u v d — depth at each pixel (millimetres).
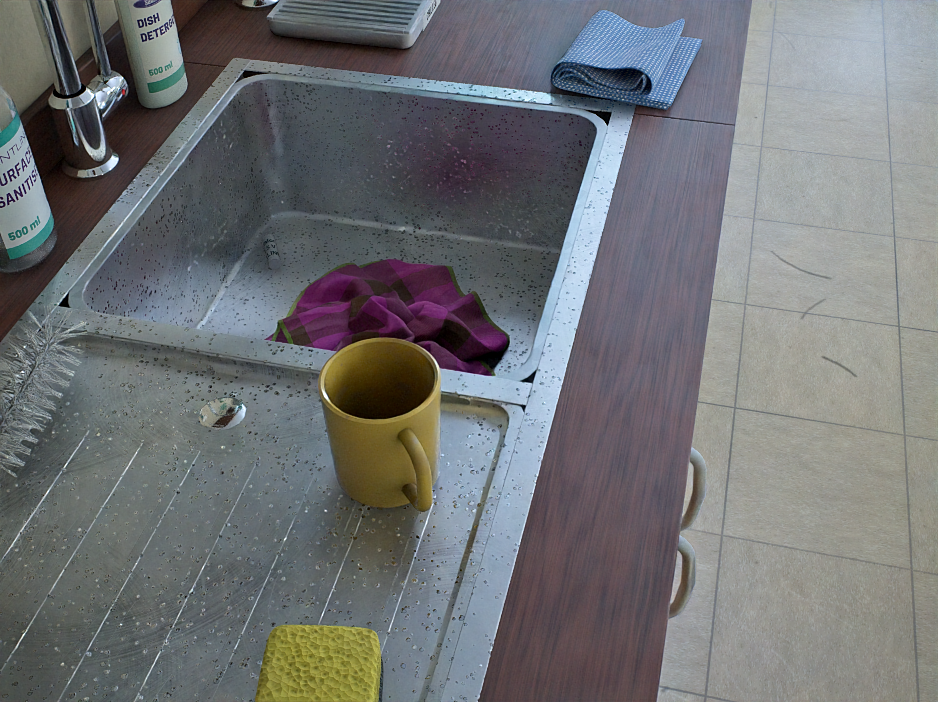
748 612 1716
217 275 1195
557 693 654
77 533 759
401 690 670
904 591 1740
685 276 935
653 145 1083
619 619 690
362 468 741
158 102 1140
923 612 1712
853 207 2487
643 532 739
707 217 996
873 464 1933
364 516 768
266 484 790
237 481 791
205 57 1226
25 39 1021
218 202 1169
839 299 2256
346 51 1231
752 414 2025
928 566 1774
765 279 2307
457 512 769
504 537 735
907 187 2541
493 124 1161
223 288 1209
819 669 1643
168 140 1099
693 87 1163
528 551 729
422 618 707
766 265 2340
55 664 686
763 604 1727
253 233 1274
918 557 1787
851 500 1875
